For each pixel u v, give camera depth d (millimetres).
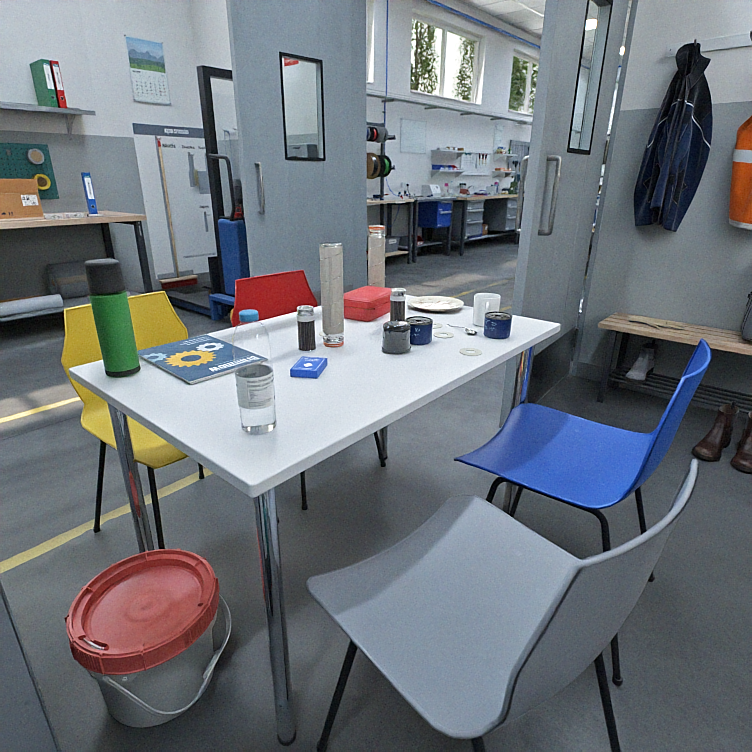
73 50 4047
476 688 754
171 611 1154
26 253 4149
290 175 3490
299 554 1665
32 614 1435
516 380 2389
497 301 1526
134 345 1168
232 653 1319
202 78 3622
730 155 2358
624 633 1380
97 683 1241
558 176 2054
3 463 2185
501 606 910
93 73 4189
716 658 1309
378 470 2140
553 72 1915
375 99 6663
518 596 929
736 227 2419
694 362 1253
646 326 2601
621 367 2911
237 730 1136
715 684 1242
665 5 2363
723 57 2278
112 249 4553
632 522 1823
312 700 1202
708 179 2439
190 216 5122
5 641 746
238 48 3005
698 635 1375
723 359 2607
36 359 3416
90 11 4067
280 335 1470
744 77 2250
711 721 1158
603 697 952
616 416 2628
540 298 2399
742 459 2135
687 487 652
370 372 1195
